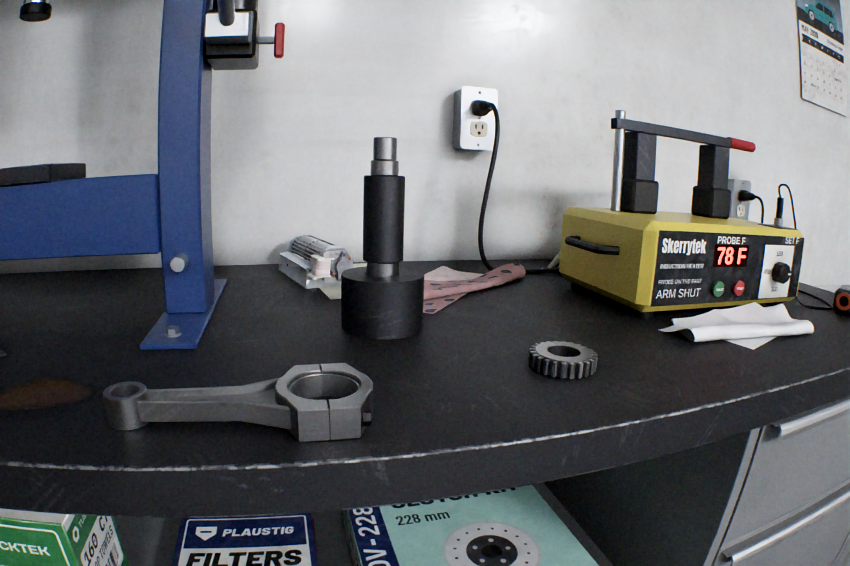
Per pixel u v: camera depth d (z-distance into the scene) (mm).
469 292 737
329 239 932
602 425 347
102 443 294
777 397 396
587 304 684
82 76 754
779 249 631
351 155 906
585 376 431
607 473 720
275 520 735
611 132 1013
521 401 388
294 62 843
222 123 839
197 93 515
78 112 768
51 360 419
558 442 337
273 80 842
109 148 799
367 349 496
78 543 425
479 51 912
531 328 574
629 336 548
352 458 305
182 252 552
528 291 752
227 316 588
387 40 870
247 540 682
